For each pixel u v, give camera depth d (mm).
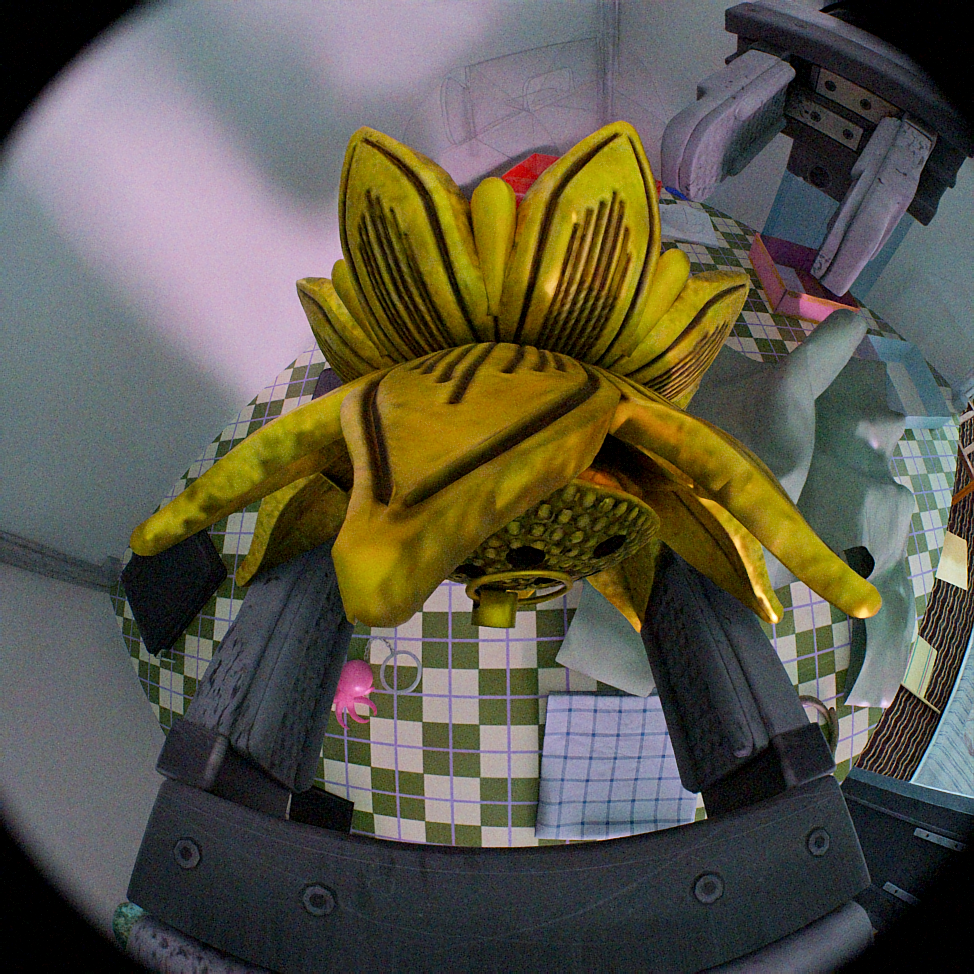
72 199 106
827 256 58
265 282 274
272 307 296
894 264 244
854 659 192
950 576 840
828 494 210
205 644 255
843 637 202
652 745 199
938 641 770
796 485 184
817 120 67
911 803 218
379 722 225
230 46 108
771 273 303
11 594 152
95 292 160
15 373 132
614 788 191
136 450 262
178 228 184
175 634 249
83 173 100
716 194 373
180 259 202
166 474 304
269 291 283
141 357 222
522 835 187
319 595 77
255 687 55
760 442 212
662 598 94
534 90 293
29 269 106
